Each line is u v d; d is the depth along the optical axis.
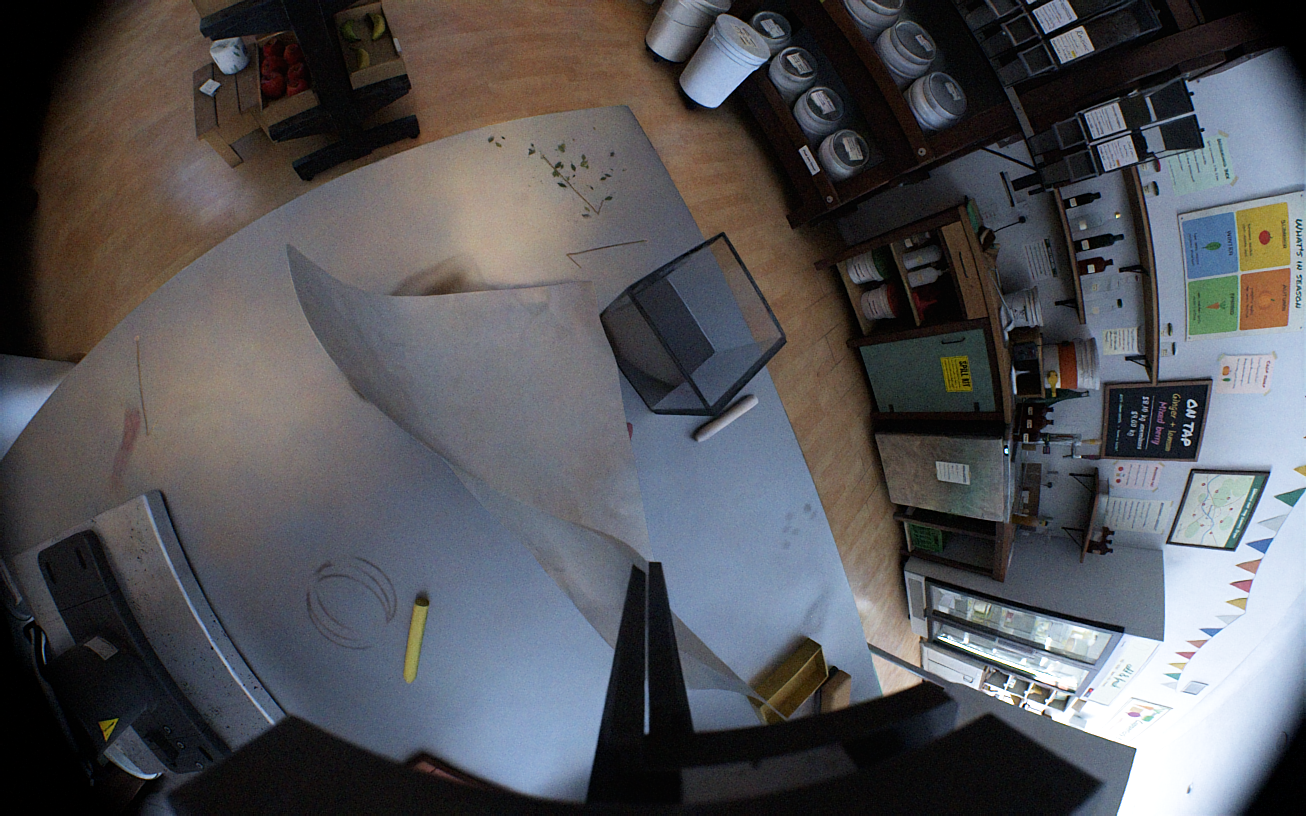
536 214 0.197
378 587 0.140
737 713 0.271
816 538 0.325
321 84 0.389
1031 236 1.047
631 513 0.211
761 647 0.286
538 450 0.194
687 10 0.933
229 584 0.087
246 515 0.101
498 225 0.185
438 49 0.775
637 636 0.055
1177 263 0.490
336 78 0.407
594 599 0.158
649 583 0.085
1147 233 0.520
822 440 1.710
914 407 1.682
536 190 0.197
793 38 1.310
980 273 1.052
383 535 0.146
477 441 0.176
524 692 0.176
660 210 0.244
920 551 2.177
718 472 0.263
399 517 0.152
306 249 0.124
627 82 1.200
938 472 1.593
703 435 0.246
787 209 1.667
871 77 0.886
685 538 0.246
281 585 0.107
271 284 0.113
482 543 0.176
